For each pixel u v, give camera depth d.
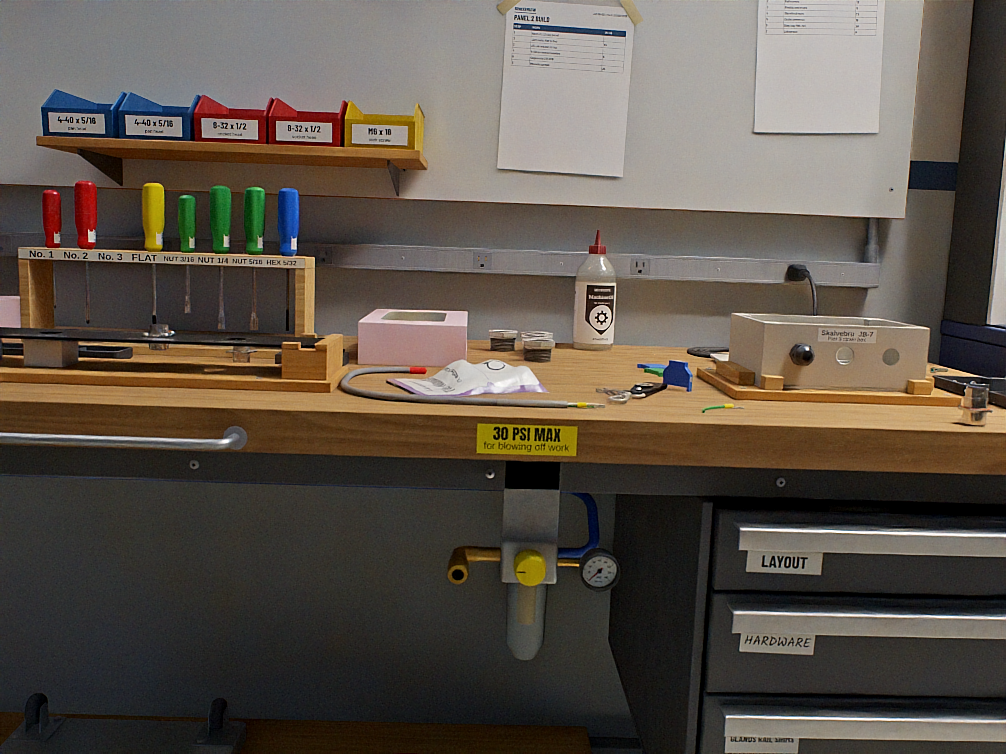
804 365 1.085
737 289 1.667
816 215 1.616
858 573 0.979
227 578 1.718
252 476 0.979
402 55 1.560
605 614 1.746
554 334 1.670
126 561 1.709
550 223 1.643
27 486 1.685
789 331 1.098
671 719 1.093
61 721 1.598
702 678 1.072
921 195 1.652
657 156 1.594
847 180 1.607
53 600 1.716
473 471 0.984
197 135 1.382
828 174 1.605
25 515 1.692
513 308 1.662
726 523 0.968
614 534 1.590
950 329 1.630
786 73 1.578
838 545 0.947
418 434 0.927
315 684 1.751
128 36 1.545
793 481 0.995
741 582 0.977
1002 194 1.489
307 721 1.701
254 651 1.739
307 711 1.758
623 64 1.570
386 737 1.656
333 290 1.650
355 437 0.926
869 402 1.089
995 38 1.519
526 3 1.553
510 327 1.667
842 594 0.990
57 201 1.285
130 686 1.742
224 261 1.272
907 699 1.003
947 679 0.998
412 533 1.715
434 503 1.708
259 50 1.553
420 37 1.557
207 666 1.741
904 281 1.672
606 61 1.568
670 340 1.677
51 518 1.694
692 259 1.623
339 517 1.707
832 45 1.573
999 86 1.503
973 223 1.572
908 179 1.610
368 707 1.760
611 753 1.688
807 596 0.983
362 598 1.730
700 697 1.076
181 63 1.553
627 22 1.561
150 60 1.551
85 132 1.377
